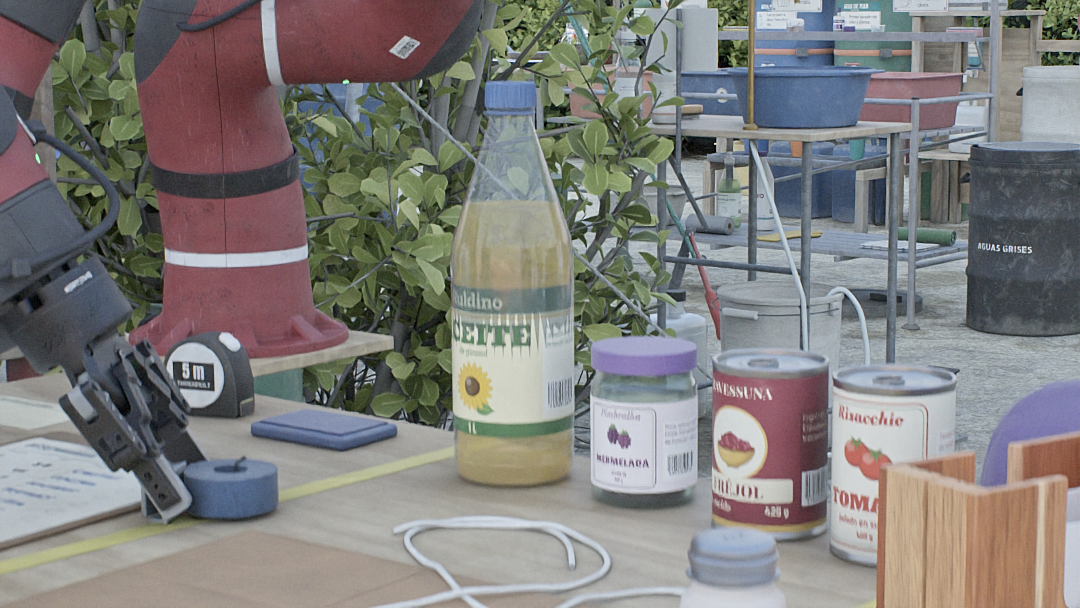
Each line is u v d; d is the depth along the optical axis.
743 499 1.226
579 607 1.085
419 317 3.308
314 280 4.064
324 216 3.038
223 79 1.742
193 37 1.719
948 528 0.873
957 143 8.615
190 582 1.138
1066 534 0.902
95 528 1.272
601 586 1.138
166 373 1.349
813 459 1.225
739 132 4.362
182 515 1.302
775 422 1.212
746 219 9.333
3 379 5.546
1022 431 1.044
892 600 0.911
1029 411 1.051
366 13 1.694
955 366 5.615
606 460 1.310
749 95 4.360
